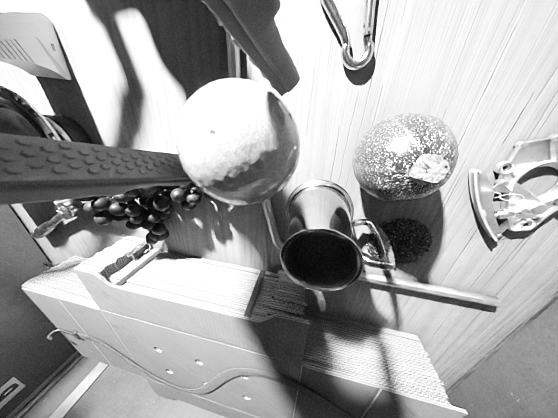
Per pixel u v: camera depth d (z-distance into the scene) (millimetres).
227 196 82
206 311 283
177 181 97
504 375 307
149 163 85
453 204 237
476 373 352
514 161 200
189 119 68
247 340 294
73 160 61
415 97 198
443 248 266
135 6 218
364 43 182
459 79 184
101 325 405
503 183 205
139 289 316
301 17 190
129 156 78
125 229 408
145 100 266
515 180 204
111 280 331
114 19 229
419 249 272
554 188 204
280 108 76
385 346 334
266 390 363
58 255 529
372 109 211
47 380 580
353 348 327
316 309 386
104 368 629
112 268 340
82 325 432
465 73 181
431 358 374
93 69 263
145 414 539
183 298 305
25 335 519
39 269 531
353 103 213
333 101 216
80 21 238
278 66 60
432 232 259
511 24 162
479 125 196
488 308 293
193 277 344
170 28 220
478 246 253
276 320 253
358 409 314
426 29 174
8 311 483
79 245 480
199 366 386
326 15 185
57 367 602
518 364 291
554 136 182
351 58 188
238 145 66
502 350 314
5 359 488
